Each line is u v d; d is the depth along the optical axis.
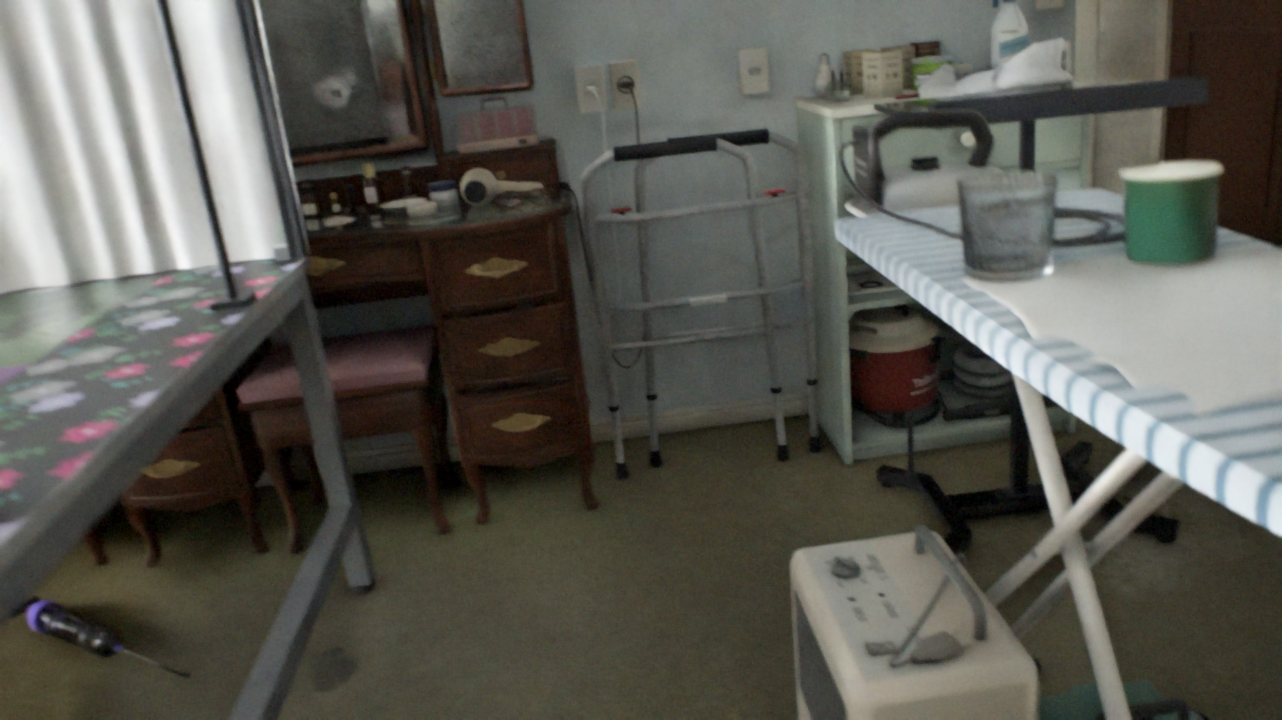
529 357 2.241
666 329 2.714
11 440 1.116
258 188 1.912
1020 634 1.401
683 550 2.192
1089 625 1.053
